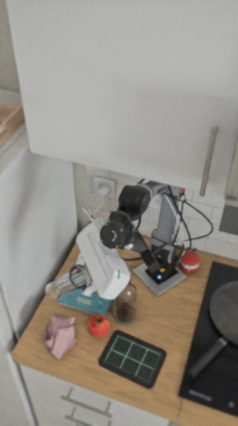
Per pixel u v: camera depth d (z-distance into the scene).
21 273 1.286
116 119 0.931
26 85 0.956
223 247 1.532
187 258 1.475
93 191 1.578
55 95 0.946
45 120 1.003
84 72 0.882
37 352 1.285
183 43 0.771
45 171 1.275
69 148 1.034
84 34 0.827
